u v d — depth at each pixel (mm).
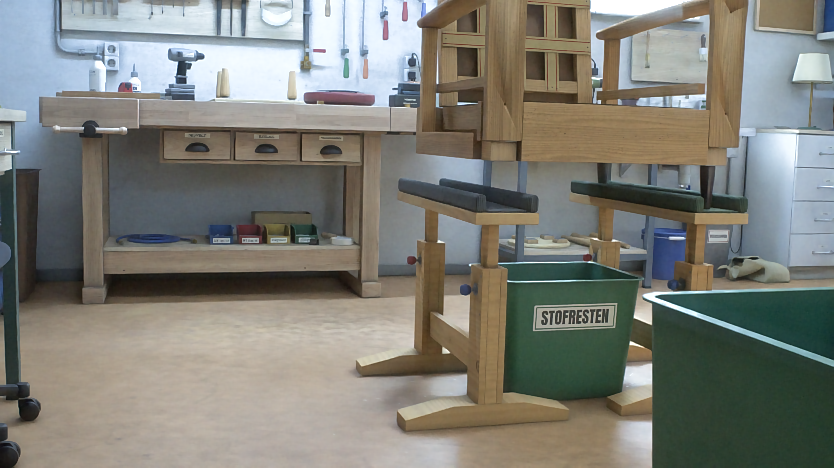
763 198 5128
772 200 5050
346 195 4474
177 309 3713
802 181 4868
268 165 4521
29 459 1988
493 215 2185
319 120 3894
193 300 3918
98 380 2636
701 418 1039
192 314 3622
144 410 2370
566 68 3022
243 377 2721
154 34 4297
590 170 5012
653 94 2628
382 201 4705
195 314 3624
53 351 2956
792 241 4895
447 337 2642
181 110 3730
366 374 2787
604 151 2274
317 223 4624
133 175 4347
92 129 3528
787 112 5327
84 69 4228
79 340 3121
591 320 2547
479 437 2237
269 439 2179
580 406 2517
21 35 4134
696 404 1048
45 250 4274
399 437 2222
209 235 4049
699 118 2339
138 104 3626
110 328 3324
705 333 1023
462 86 2578
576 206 5014
